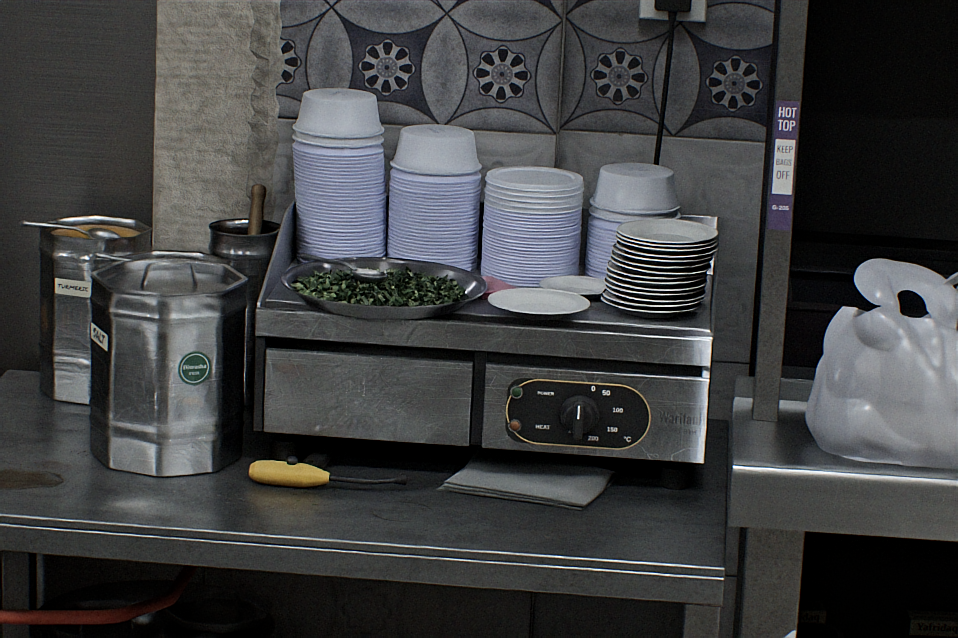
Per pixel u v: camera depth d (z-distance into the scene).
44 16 3.731
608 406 3.376
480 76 3.658
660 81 3.678
